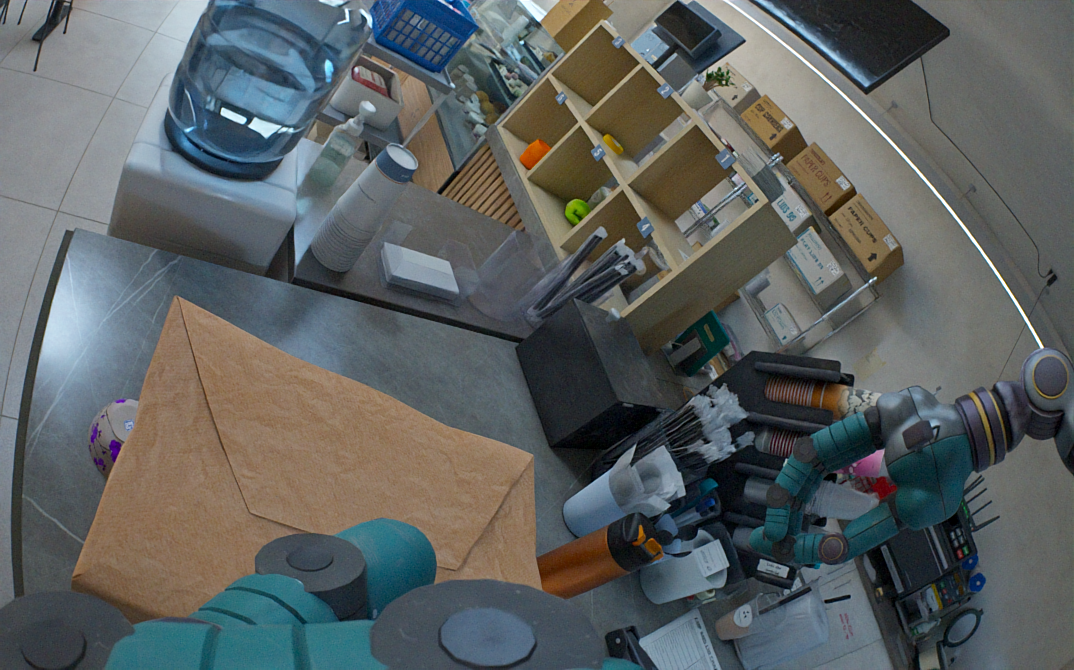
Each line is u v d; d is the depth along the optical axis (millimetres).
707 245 1206
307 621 100
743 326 3950
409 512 259
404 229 1082
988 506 2347
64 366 415
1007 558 2133
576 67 1739
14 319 970
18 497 306
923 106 2471
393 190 774
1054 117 1085
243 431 216
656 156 1354
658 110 1613
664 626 888
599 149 1499
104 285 503
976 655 2061
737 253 1257
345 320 799
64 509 343
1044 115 1159
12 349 933
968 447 368
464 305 1078
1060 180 1307
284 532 204
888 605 2275
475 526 285
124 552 145
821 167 3225
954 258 2801
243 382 230
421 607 59
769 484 1080
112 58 1710
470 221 1313
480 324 1079
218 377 221
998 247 2545
